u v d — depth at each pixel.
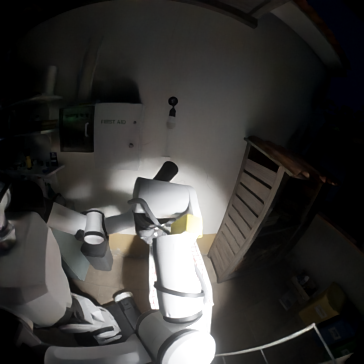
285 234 1.317
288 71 0.785
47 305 0.070
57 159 0.762
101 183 0.951
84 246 0.966
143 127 0.849
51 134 0.663
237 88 0.833
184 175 1.074
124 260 1.344
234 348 0.503
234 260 1.054
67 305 0.142
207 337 0.084
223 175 1.150
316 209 1.101
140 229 0.323
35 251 0.117
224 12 0.455
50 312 0.068
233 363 0.347
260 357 0.339
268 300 0.975
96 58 0.511
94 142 0.680
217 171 1.120
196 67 0.719
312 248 1.160
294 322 0.592
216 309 0.941
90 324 0.225
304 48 0.628
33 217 0.162
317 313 0.457
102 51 0.512
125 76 0.657
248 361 0.333
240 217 1.082
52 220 0.263
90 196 0.974
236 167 1.142
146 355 0.060
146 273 1.260
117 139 0.710
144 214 0.258
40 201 0.228
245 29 0.568
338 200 2.314
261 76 0.801
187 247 0.184
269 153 0.759
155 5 0.383
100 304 0.745
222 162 1.092
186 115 0.872
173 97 0.787
